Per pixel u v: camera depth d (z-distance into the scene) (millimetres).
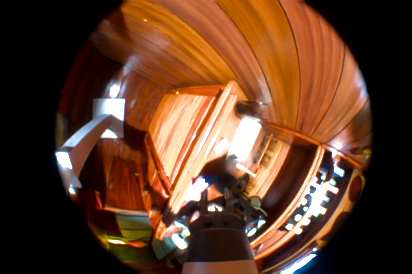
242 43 132
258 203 297
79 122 286
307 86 127
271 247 181
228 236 60
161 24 111
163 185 355
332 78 59
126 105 671
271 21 56
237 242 52
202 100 351
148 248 640
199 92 382
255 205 302
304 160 432
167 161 384
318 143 258
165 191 328
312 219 212
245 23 82
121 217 437
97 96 406
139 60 353
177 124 420
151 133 665
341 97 63
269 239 324
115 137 655
